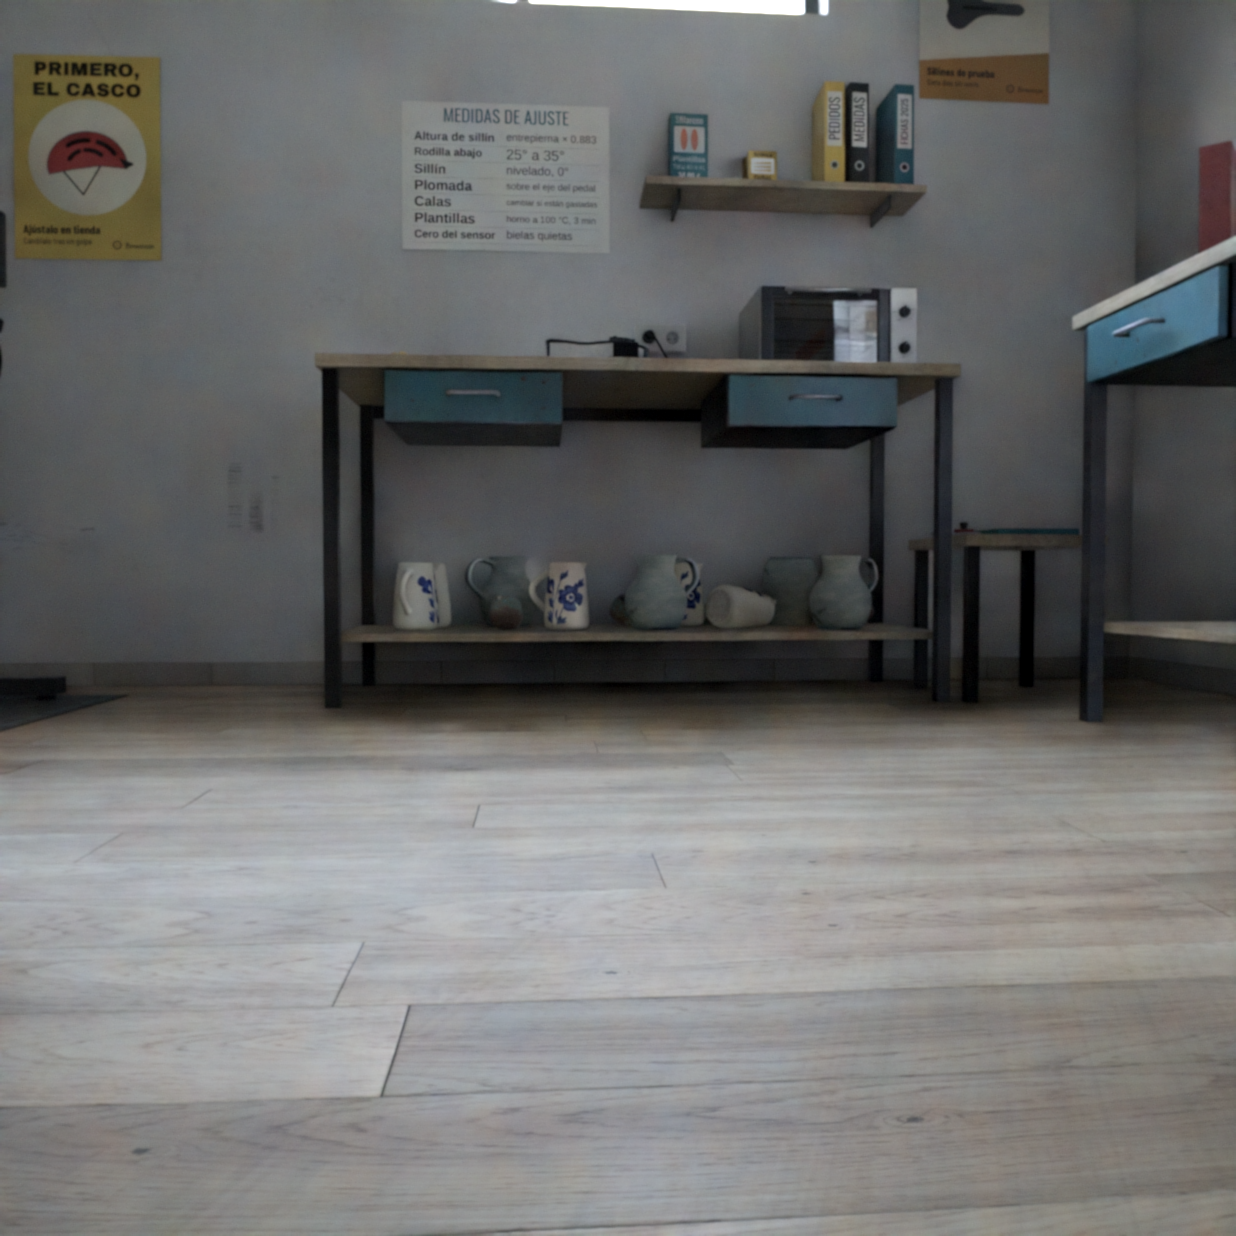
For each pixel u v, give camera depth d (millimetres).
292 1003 784
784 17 3204
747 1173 559
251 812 1429
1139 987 812
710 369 2604
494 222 3154
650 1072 676
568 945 911
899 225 3255
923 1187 545
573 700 2752
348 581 3162
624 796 1538
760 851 1226
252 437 3125
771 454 3249
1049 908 1009
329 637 2576
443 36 3126
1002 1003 784
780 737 2110
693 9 3181
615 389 2849
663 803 1492
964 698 2704
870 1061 690
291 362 3126
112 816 1402
